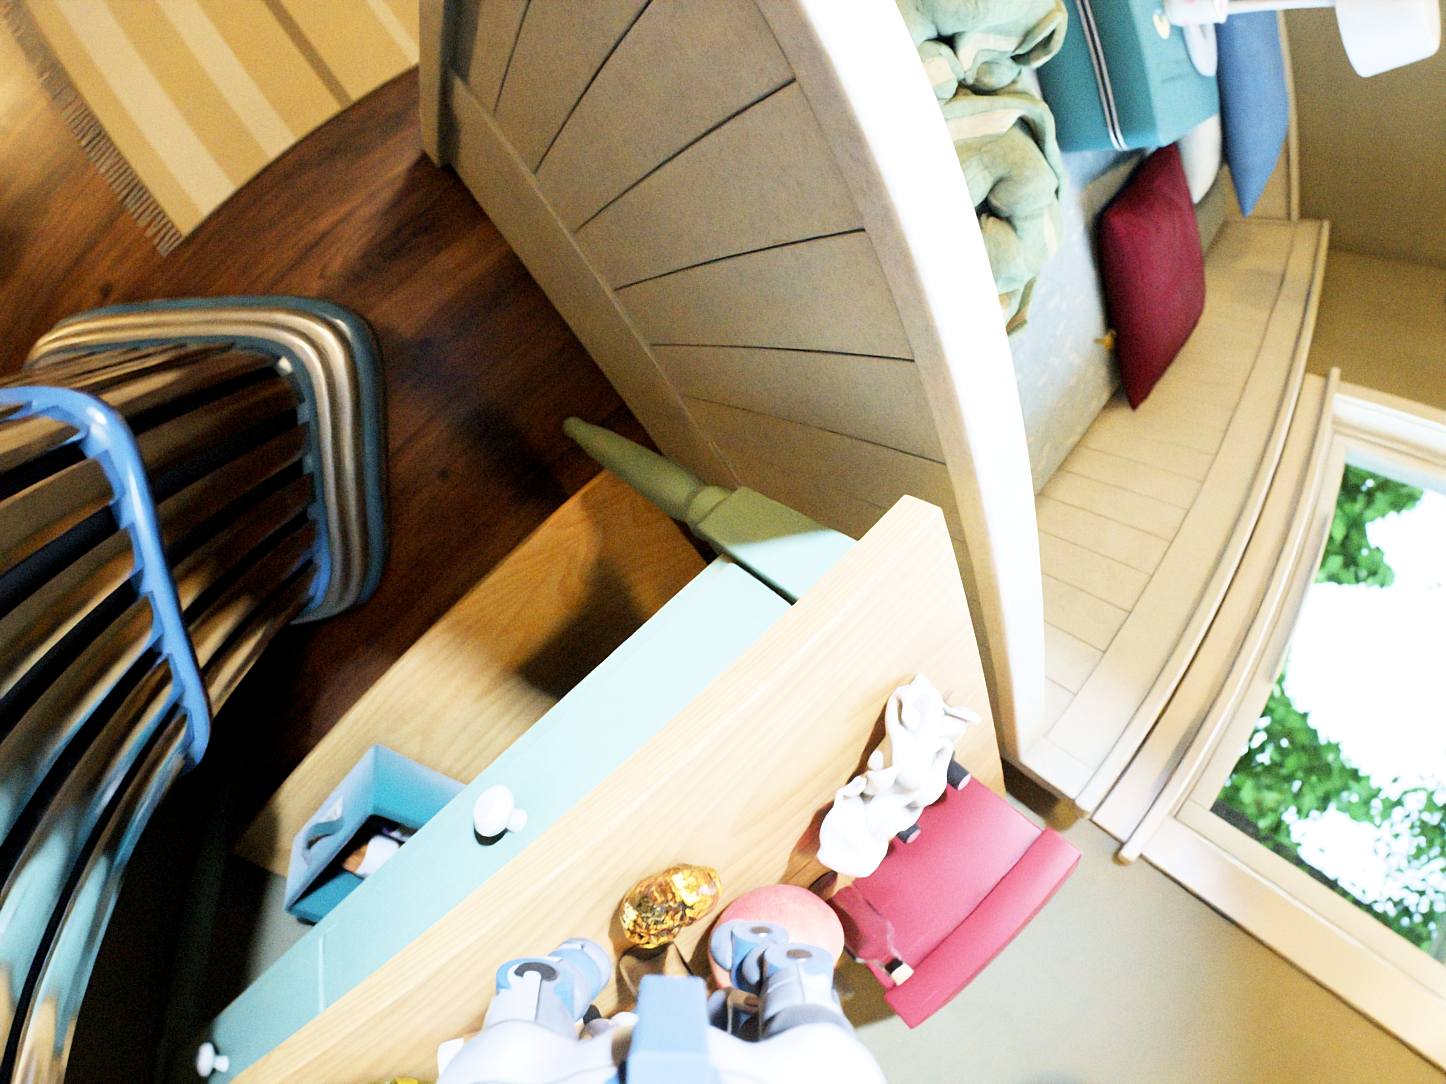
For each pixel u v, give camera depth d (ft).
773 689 0.738
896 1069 1.346
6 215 0.708
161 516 0.723
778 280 0.934
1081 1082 1.012
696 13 0.510
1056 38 0.790
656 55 0.629
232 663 1.021
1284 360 2.161
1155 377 2.382
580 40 0.696
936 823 1.259
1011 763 1.880
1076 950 1.365
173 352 0.985
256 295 1.457
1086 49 1.209
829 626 0.750
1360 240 2.390
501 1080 0.218
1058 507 2.520
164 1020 0.899
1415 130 1.280
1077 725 1.751
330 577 1.774
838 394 1.093
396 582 2.594
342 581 1.833
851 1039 0.294
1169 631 1.760
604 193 1.143
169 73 0.949
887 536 0.810
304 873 1.725
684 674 0.984
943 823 1.248
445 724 2.320
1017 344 1.963
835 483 1.462
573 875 0.677
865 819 0.895
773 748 0.798
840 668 0.806
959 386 0.712
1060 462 2.559
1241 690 1.728
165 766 0.662
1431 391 1.542
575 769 0.941
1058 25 0.766
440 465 2.515
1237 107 1.667
